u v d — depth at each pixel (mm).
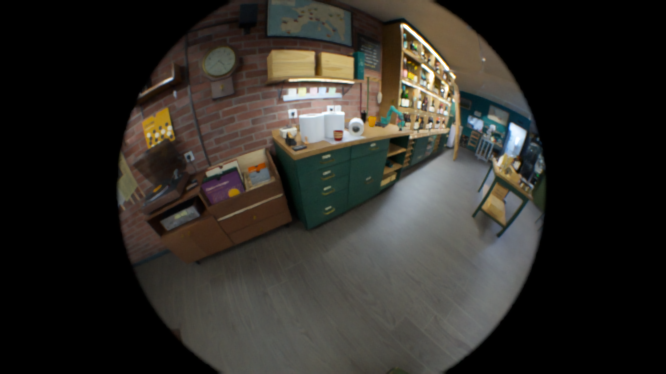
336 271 1108
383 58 1363
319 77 976
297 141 1078
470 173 2568
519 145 3269
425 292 854
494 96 1964
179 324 392
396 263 1129
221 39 484
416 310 746
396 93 1516
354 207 1753
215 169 963
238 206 986
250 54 719
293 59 793
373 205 1775
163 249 887
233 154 1127
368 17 890
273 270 1089
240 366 341
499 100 2007
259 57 778
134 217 524
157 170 655
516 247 815
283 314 782
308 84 1172
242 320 674
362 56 1043
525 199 658
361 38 1070
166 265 809
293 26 709
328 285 1005
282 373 382
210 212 849
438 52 1369
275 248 1279
